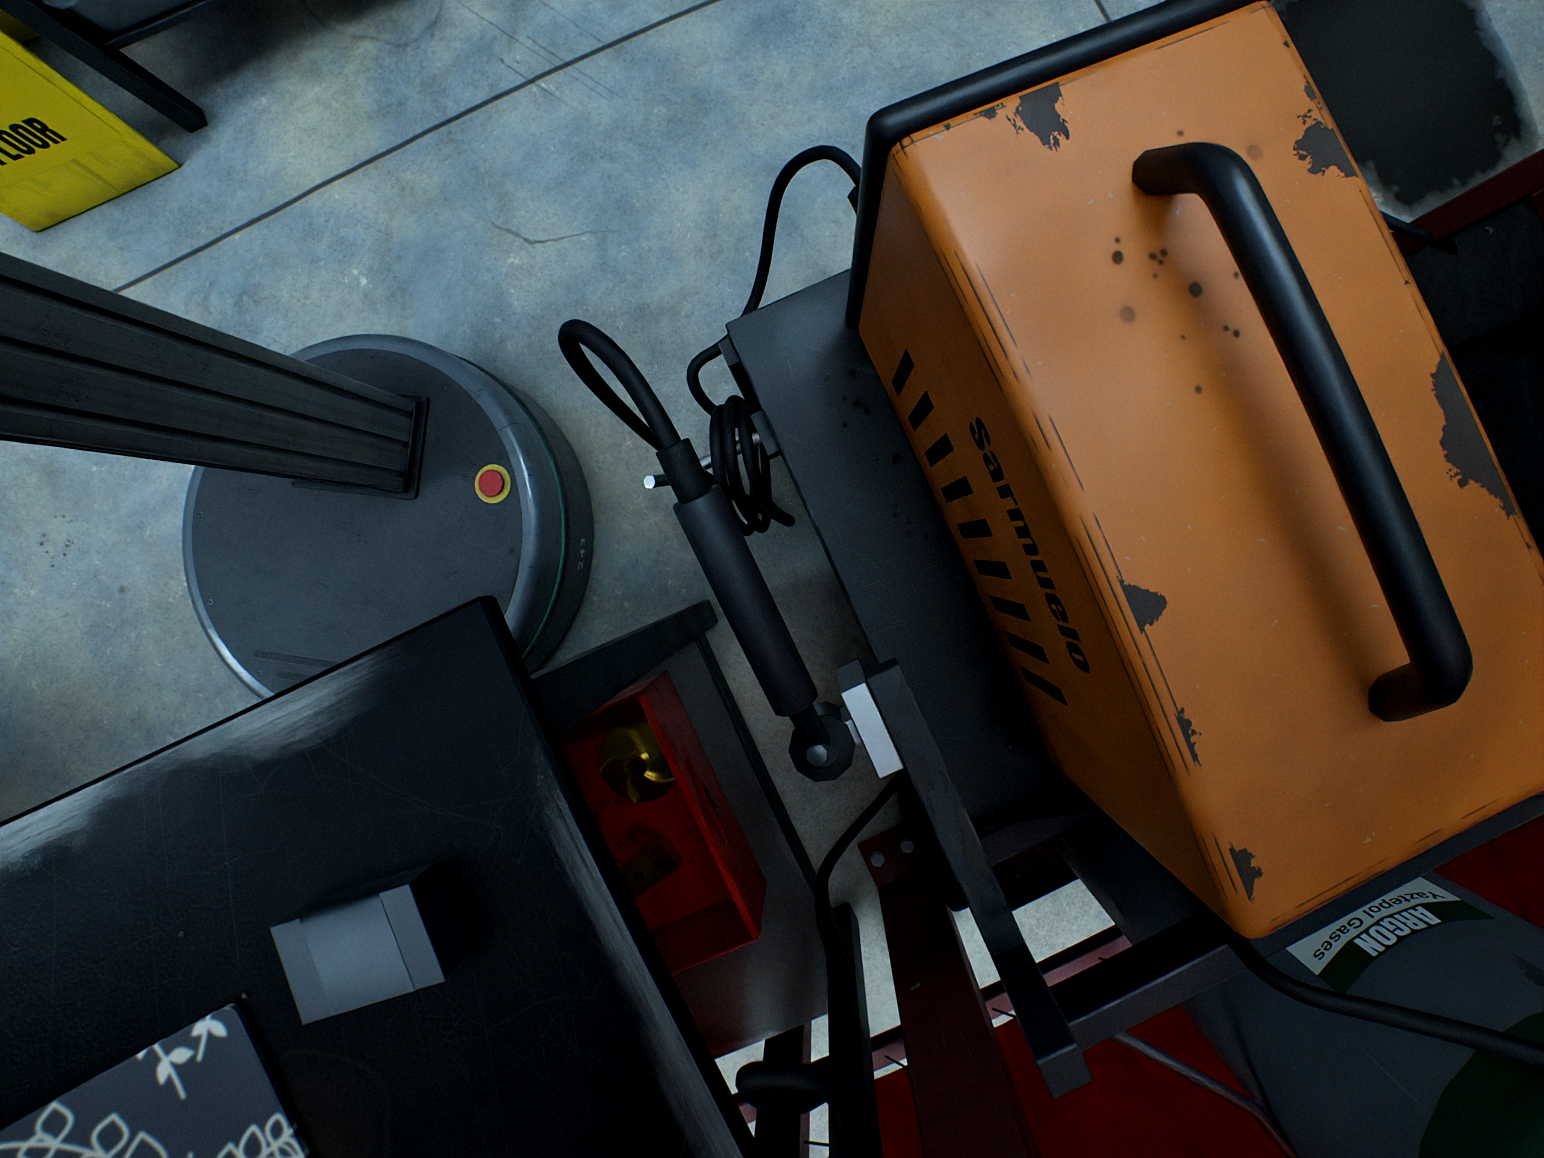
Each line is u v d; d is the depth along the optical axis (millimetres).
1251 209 282
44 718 1173
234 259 1205
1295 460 333
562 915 326
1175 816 353
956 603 659
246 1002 324
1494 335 560
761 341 669
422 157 1211
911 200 348
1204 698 329
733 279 1199
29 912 326
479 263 1202
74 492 1189
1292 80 341
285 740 329
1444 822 326
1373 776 327
